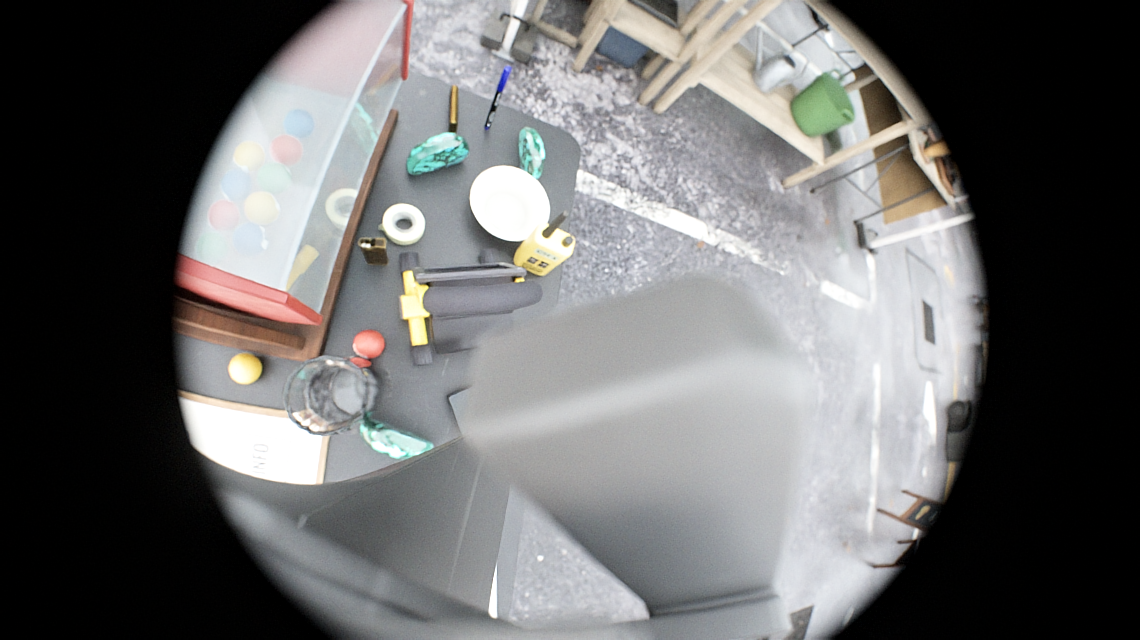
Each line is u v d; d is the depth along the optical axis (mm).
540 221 566
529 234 553
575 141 656
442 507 95
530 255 515
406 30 322
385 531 75
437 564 86
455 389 507
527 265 555
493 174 541
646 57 1832
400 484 83
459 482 105
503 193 574
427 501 90
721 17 1233
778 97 1831
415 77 540
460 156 530
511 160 595
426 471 93
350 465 435
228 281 190
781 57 1590
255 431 386
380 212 494
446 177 543
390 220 481
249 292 203
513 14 1275
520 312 564
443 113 554
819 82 1654
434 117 546
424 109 541
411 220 505
